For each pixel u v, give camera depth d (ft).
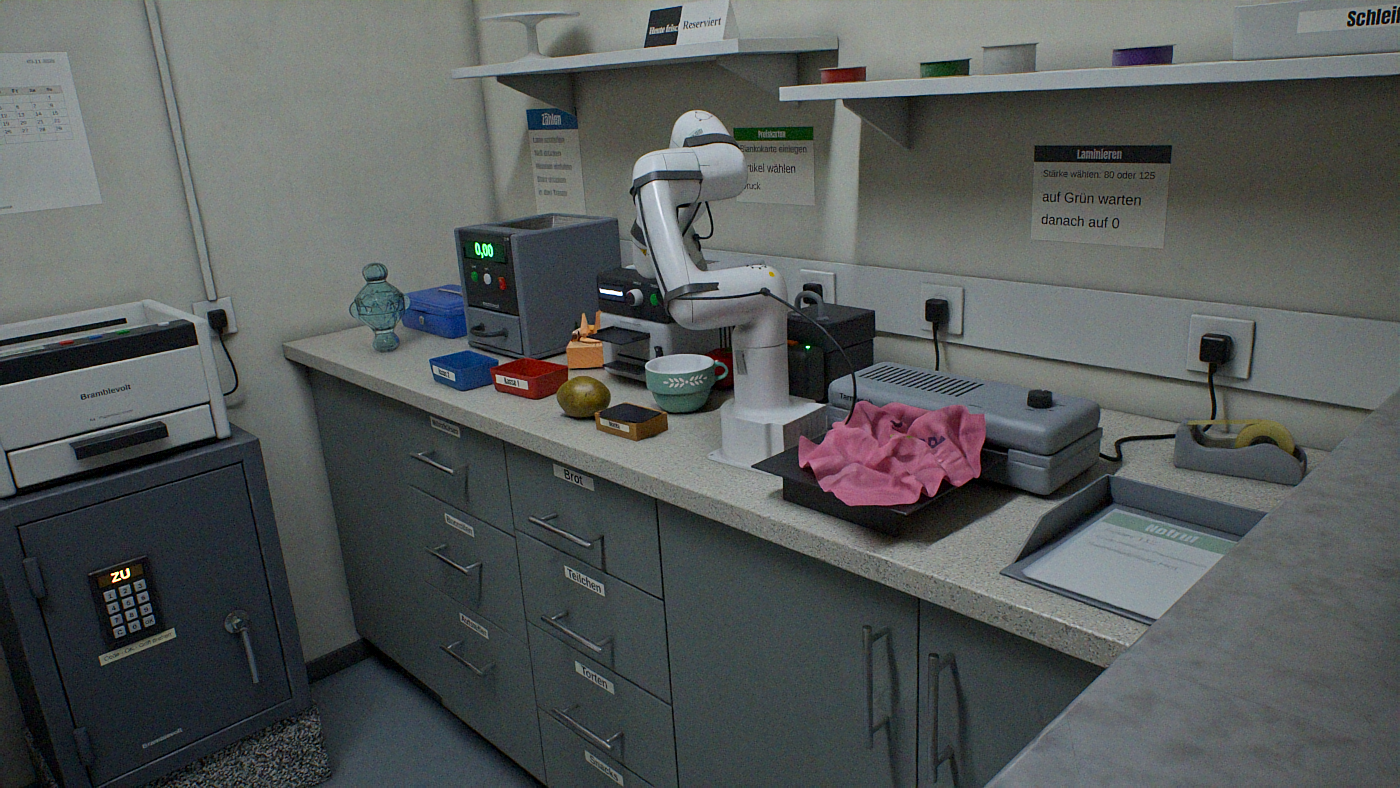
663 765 5.394
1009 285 5.335
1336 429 4.386
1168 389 4.885
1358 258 4.163
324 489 8.200
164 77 6.806
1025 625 3.313
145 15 6.703
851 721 4.210
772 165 6.384
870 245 5.980
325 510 8.239
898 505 3.749
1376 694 0.572
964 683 3.705
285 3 7.315
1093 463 4.326
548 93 7.497
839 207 6.078
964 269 5.551
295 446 7.963
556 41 7.667
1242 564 0.726
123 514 5.878
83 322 6.542
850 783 4.314
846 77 5.143
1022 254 5.272
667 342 5.755
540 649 6.095
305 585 8.233
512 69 6.723
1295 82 4.170
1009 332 5.406
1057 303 5.160
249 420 7.670
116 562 5.898
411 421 6.618
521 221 7.275
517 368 6.229
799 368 5.338
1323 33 3.479
